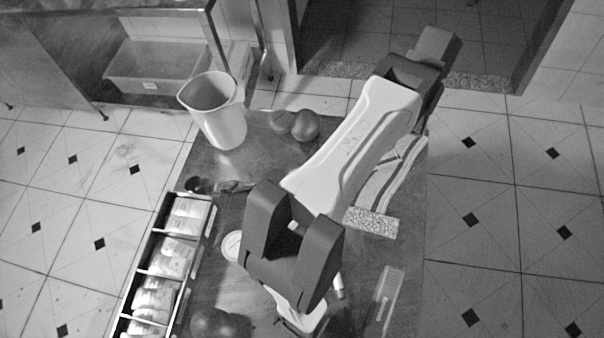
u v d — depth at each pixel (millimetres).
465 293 1512
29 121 2322
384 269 672
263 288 734
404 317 679
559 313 1417
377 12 2521
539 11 2395
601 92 1839
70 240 1826
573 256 1532
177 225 782
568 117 1917
